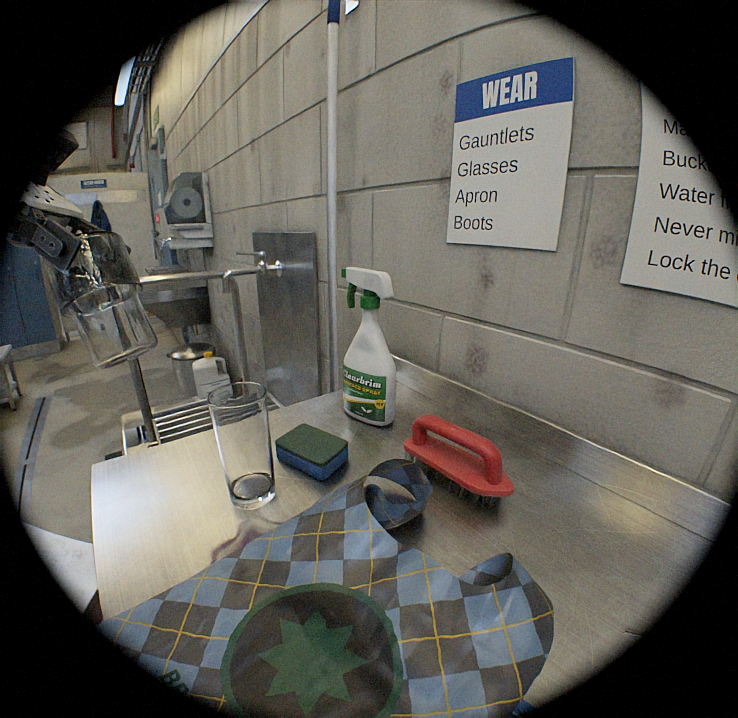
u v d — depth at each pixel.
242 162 1.280
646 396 0.396
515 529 0.384
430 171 0.588
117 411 2.258
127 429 1.635
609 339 0.420
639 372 0.398
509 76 0.430
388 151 0.657
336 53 0.638
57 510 1.364
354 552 0.337
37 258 2.942
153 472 0.460
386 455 0.517
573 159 0.402
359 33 0.635
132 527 0.365
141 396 1.312
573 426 0.483
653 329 0.375
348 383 0.598
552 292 0.468
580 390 0.465
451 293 0.613
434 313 0.659
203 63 1.495
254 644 0.253
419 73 0.551
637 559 0.331
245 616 0.277
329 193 0.742
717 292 0.309
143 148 4.074
